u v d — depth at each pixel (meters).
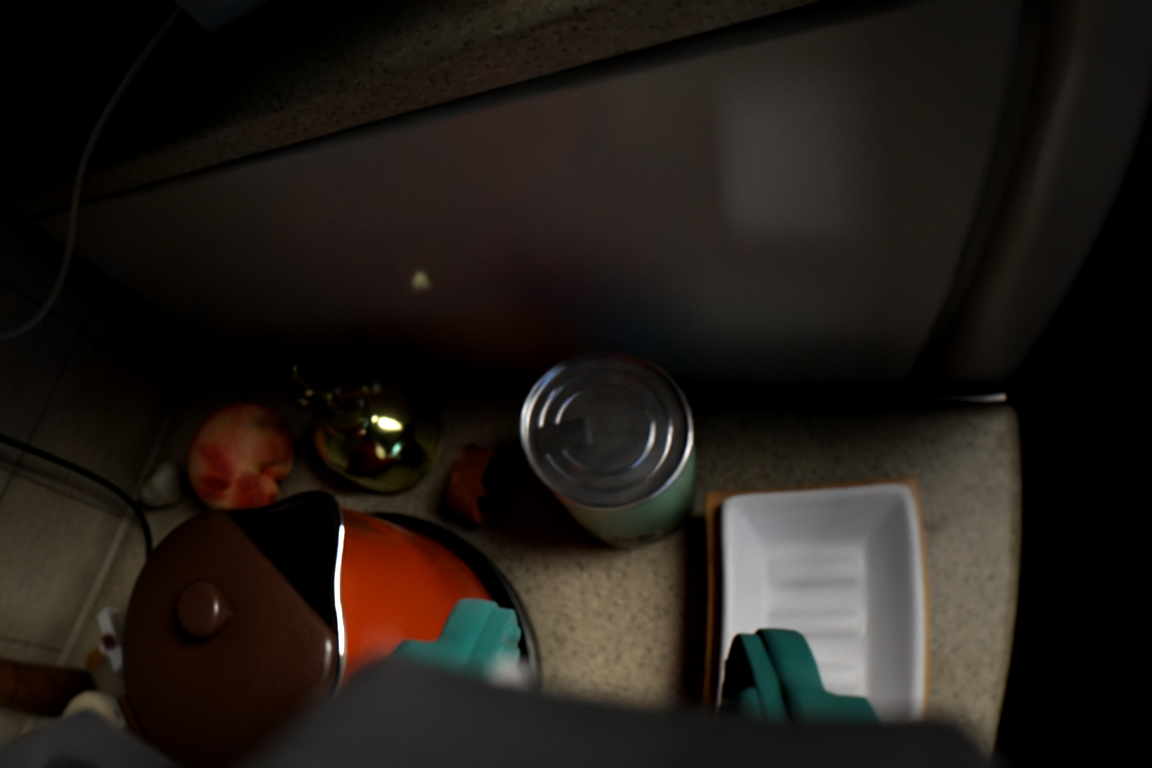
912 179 0.075
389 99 0.179
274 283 0.363
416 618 0.183
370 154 0.208
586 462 0.181
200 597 0.195
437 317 0.295
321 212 0.262
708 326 0.176
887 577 0.083
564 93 0.138
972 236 0.069
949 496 0.079
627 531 0.181
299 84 0.206
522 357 0.285
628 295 0.192
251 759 0.155
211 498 0.385
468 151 0.179
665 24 0.103
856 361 0.129
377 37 0.180
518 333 0.265
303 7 0.237
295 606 0.183
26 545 0.465
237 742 0.161
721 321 0.168
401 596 0.189
